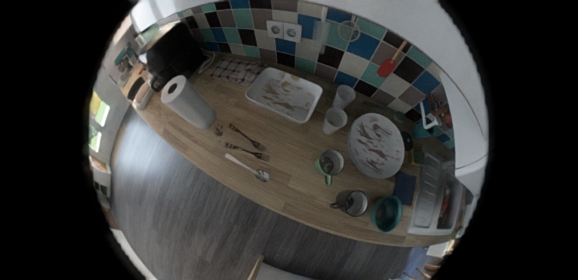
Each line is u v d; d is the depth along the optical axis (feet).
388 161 1.456
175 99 1.030
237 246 3.502
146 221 3.379
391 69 1.217
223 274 3.027
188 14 1.435
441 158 1.502
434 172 1.456
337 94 1.888
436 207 1.225
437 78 0.915
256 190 1.458
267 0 1.109
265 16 1.337
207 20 1.561
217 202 4.003
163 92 1.054
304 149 1.617
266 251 3.478
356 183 1.470
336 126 1.716
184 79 1.092
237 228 3.728
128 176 4.024
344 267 3.172
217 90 1.935
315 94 1.837
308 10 1.105
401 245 1.119
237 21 1.506
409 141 1.532
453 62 0.172
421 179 1.420
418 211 1.278
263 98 1.840
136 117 5.253
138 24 0.432
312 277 3.092
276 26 1.440
